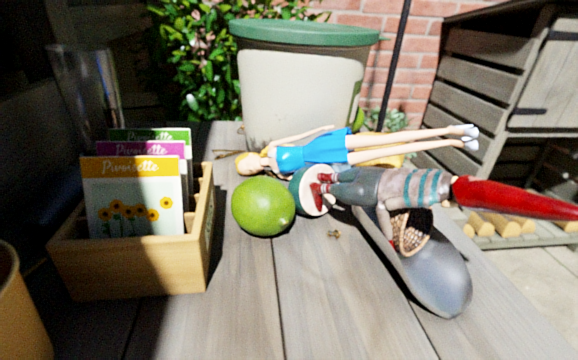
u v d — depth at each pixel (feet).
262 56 1.200
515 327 0.797
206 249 0.867
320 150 1.167
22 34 1.377
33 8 1.332
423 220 1.024
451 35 4.429
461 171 4.291
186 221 0.820
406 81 4.891
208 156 1.541
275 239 1.036
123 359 0.672
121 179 0.759
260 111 1.347
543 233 5.029
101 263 0.727
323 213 1.141
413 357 0.713
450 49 4.458
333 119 1.345
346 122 1.415
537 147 5.787
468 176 0.770
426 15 4.396
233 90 4.337
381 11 4.286
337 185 0.978
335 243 1.036
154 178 0.771
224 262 0.932
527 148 5.765
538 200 0.627
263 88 1.274
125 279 0.765
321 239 1.050
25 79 1.700
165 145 0.844
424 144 1.095
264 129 1.383
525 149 5.771
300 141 1.365
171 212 0.793
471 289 0.856
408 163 5.013
